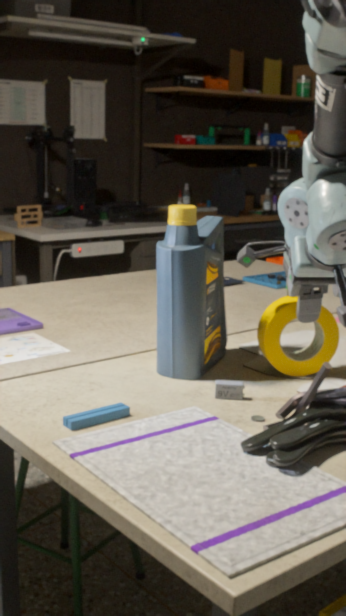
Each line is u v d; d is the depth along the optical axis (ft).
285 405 3.296
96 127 12.655
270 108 15.180
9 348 4.464
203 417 3.441
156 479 2.811
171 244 3.822
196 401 3.682
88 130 12.568
